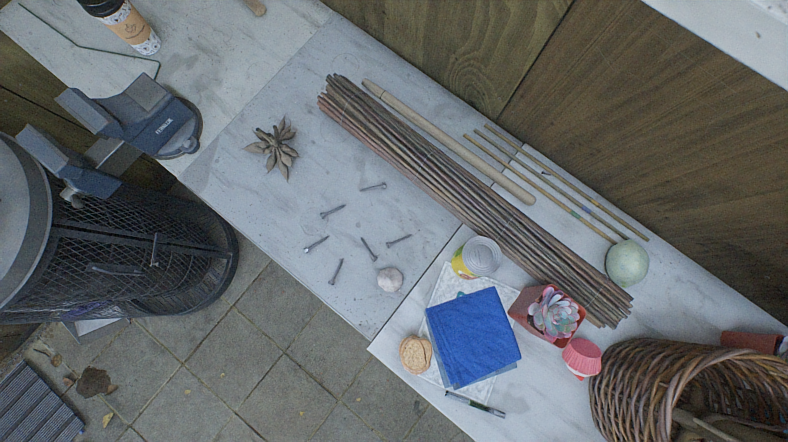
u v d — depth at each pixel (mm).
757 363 505
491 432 646
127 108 659
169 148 742
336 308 695
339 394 1542
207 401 1536
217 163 753
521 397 658
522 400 657
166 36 817
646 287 697
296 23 824
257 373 1558
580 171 715
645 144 550
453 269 692
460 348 663
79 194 681
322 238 722
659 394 494
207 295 1584
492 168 721
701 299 693
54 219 796
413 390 1546
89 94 788
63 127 1122
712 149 482
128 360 1568
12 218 717
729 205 540
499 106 717
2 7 833
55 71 799
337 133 766
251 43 814
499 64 619
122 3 682
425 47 719
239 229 726
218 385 1549
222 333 1592
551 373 666
